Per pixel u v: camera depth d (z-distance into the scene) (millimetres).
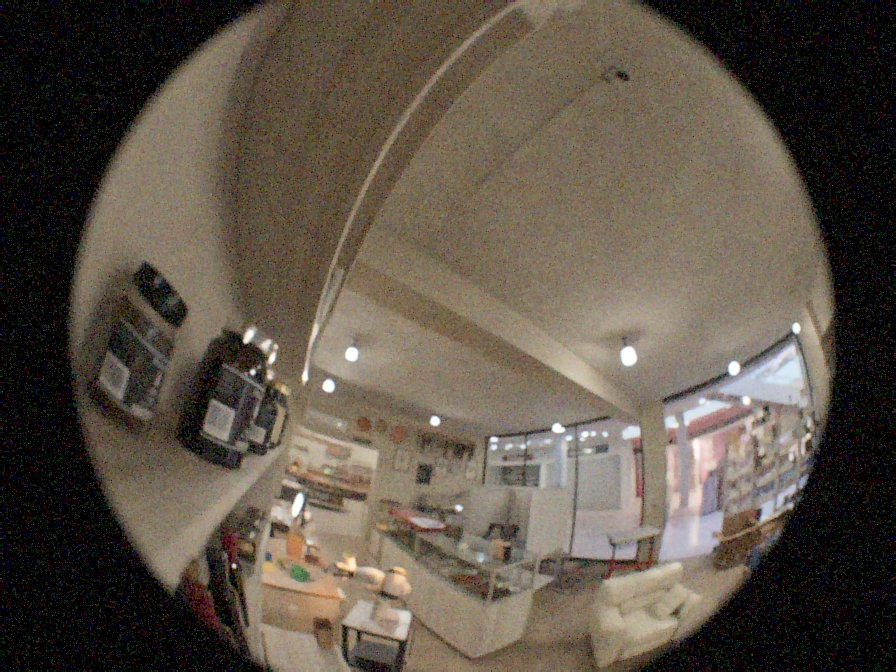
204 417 120
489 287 1658
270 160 144
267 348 202
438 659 542
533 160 880
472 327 1541
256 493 541
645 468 2846
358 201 201
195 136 54
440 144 876
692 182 633
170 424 116
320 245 242
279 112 103
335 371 3606
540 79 529
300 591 590
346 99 108
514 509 3401
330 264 268
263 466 238
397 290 1326
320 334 917
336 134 134
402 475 4873
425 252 1463
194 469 77
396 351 2672
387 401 4625
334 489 7693
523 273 1502
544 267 1429
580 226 1128
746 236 628
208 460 109
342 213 205
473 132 810
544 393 3246
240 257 259
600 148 730
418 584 1513
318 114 115
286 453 3597
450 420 5295
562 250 1292
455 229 1293
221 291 247
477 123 769
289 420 3925
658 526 1989
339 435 4456
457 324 1534
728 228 693
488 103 677
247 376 169
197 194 104
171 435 94
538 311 1797
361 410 4990
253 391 175
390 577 750
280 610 399
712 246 868
